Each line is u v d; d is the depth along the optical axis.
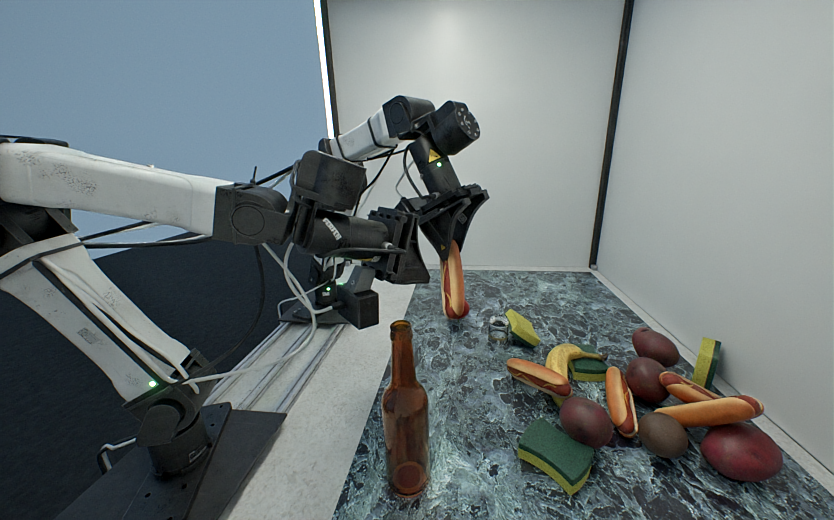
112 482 0.422
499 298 0.983
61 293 0.336
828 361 0.441
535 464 0.454
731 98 0.606
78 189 0.313
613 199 1.074
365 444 0.497
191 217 0.333
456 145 0.494
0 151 0.286
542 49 1.036
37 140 0.327
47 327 2.713
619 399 0.516
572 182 1.146
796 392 0.483
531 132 1.113
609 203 1.102
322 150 0.678
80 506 0.393
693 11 0.709
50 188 0.306
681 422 0.473
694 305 0.696
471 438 0.502
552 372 0.535
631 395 0.556
